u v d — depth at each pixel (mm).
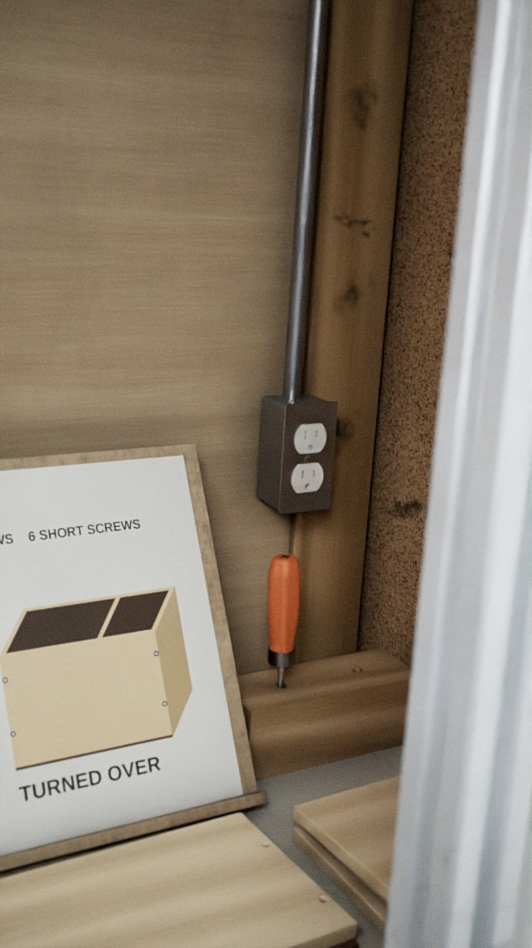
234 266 1117
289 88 1098
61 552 1021
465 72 1092
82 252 1038
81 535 1033
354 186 1152
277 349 1164
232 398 1152
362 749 1159
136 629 1038
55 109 995
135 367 1092
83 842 962
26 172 996
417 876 388
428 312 1165
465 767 360
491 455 338
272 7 1069
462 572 363
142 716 1023
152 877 924
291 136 1112
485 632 349
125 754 1008
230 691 1068
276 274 1142
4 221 997
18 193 997
